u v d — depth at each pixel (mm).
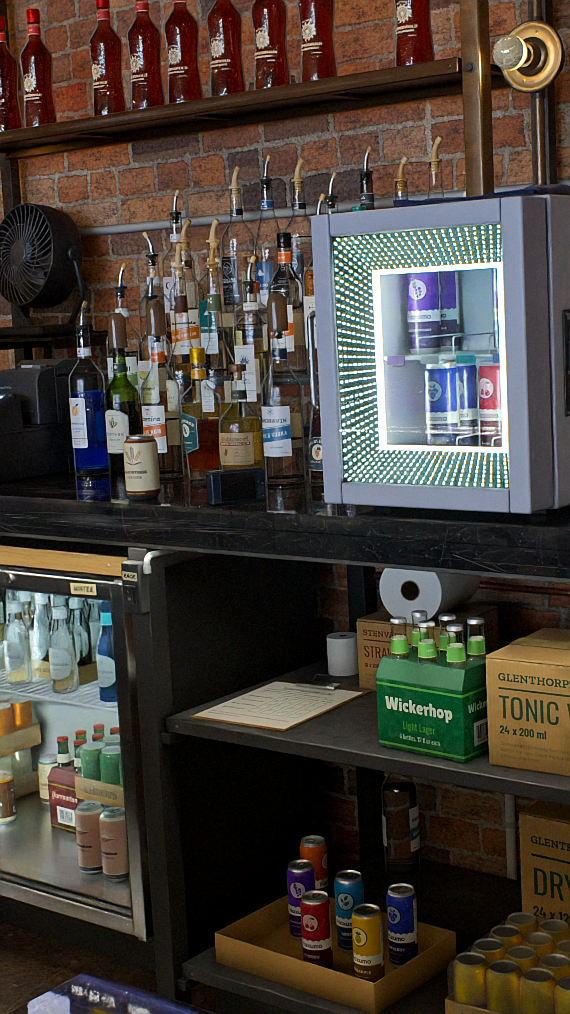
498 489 2350
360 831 3555
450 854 3468
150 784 2944
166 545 2785
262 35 3148
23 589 3175
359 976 2816
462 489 2388
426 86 3120
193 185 3662
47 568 3102
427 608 2953
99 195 3861
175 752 2954
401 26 2942
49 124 3464
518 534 2318
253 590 3276
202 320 3389
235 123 3451
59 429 3409
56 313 4020
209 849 3197
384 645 3014
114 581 2997
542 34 2729
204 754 3170
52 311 4028
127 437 2869
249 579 3264
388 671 2631
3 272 3840
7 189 3974
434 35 3191
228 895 3255
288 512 2606
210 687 3176
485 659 2597
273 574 3330
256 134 3521
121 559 2964
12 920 3535
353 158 3363
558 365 2363
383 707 2642
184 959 3004
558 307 2354
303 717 2856
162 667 2913
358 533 2507
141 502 2841
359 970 2814
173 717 2919
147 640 2893
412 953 2902
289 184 3482
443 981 2856
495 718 2507
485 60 2781
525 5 3052
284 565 3360
